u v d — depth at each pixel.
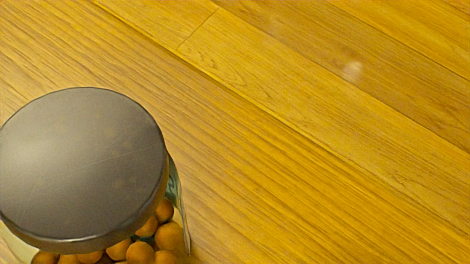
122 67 0.523
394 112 1.753
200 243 0.458
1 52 0.532
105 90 0.379
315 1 1.920
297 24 1.886
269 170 0.481
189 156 0.487
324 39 1.861
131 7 1.925
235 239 0.458
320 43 1.855
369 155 1.699
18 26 0.543
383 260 0.450
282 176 0.479
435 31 1.865
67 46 0.533
